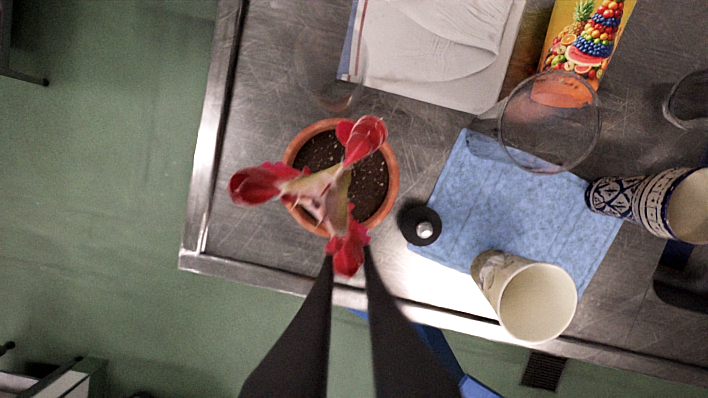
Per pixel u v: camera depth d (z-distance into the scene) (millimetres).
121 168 1294
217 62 377
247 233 420
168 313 1391
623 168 403
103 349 1420
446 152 401
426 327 933
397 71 381
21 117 1266
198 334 1406
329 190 126
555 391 1436
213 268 417
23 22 1211
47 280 1372
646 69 384
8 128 1273
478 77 384
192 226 409
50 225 1334
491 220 411
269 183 140
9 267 1364
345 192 167
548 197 406
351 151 125
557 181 402
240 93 392
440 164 404
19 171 1299
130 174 1298
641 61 383
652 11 374
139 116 1262
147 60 1229
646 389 1431
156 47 1221
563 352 432
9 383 1261
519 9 374
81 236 1340
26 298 1385
